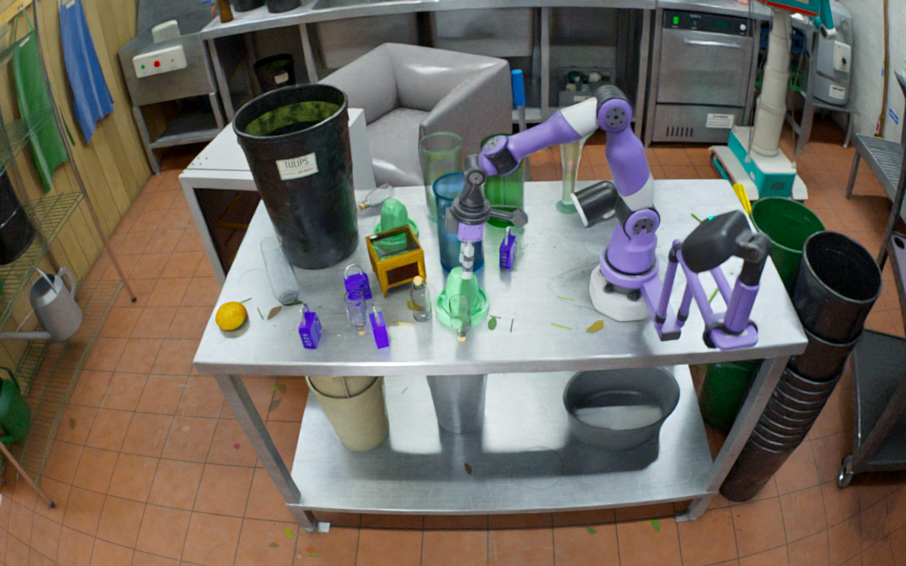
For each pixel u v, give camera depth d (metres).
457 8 2.781
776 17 2.267
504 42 2.939
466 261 1.100
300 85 1.281
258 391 2.194
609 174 3.092
